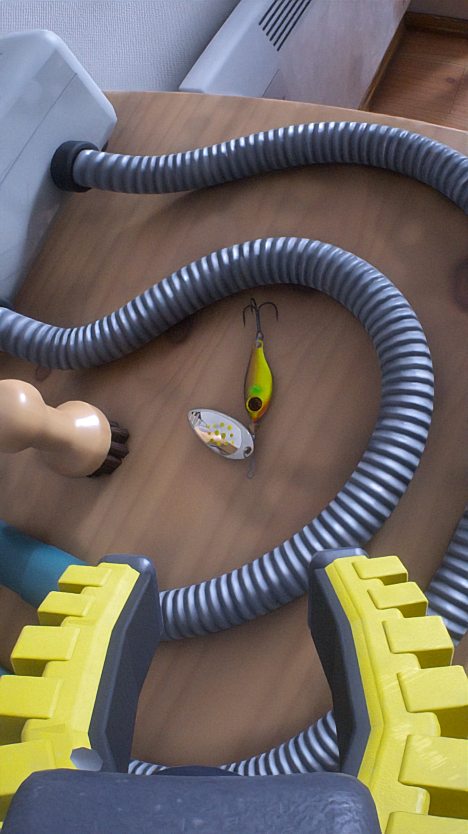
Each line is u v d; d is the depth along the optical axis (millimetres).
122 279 304
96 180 293
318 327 257
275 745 209
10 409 198
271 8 607
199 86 574
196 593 219
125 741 81
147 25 529
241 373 263
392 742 64
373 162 261
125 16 496
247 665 224
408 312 224
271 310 267
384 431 213
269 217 283
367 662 82
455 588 186
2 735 70
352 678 80
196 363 273
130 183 290
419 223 255
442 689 73
